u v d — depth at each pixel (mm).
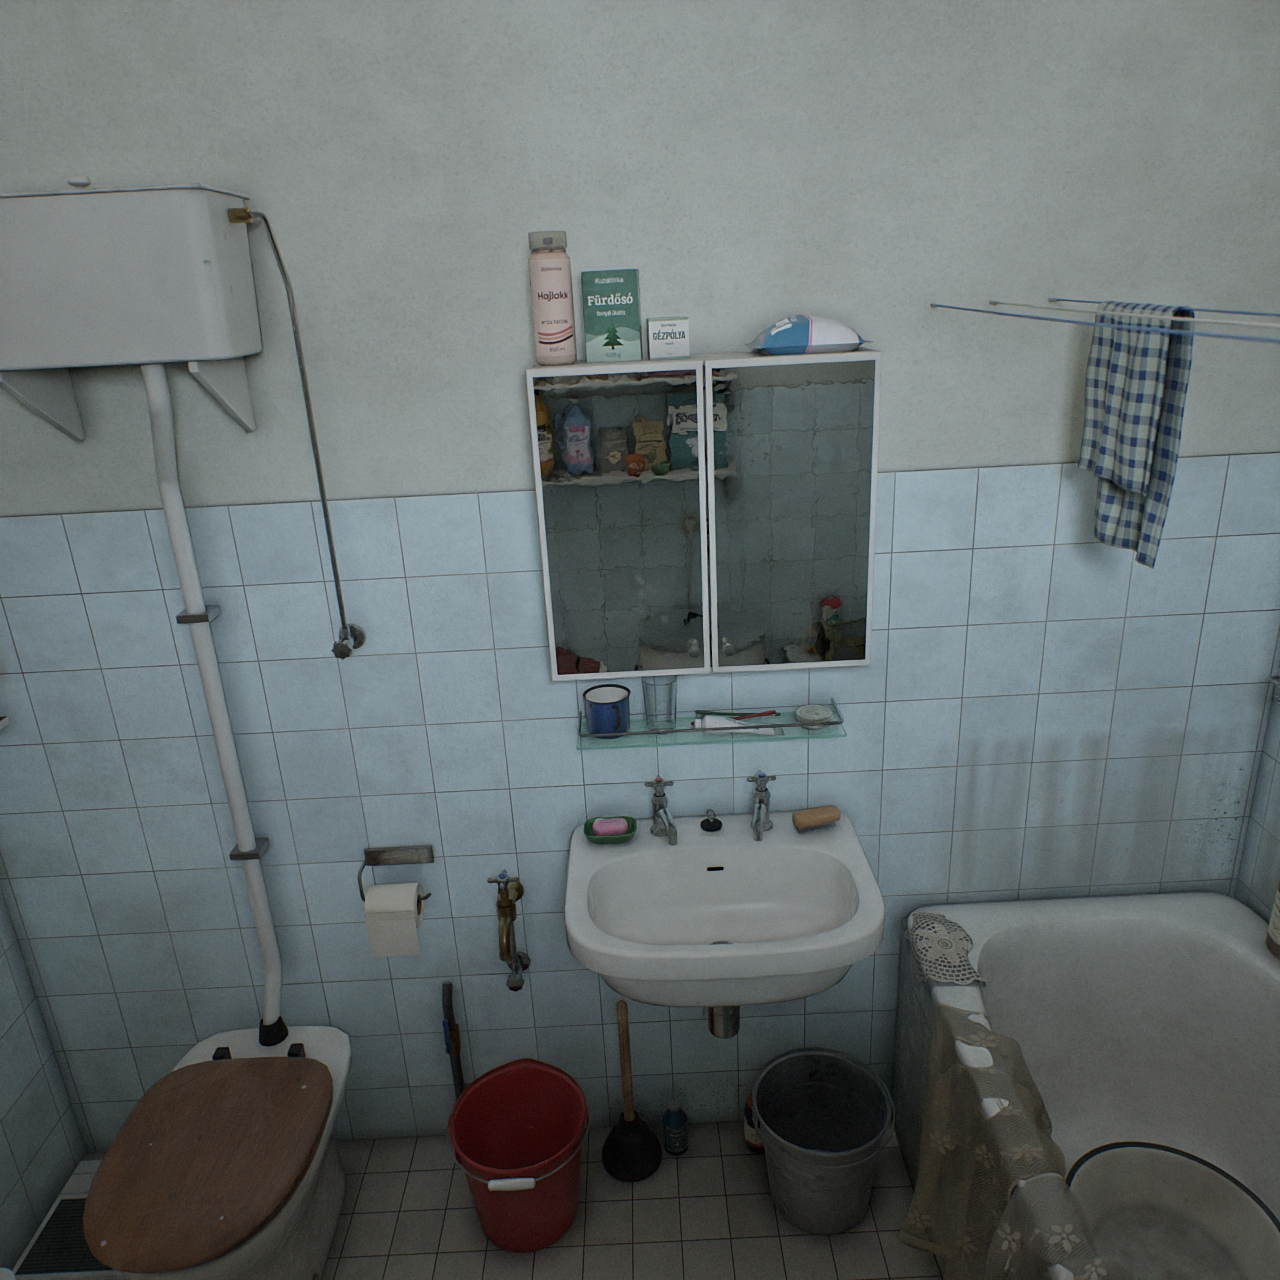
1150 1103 1992
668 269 1613
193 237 1395
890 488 1741
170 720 1875
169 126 1528
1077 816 1981
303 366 1615
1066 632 1842
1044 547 1783
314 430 1652
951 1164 1778
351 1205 2086
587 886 1752
